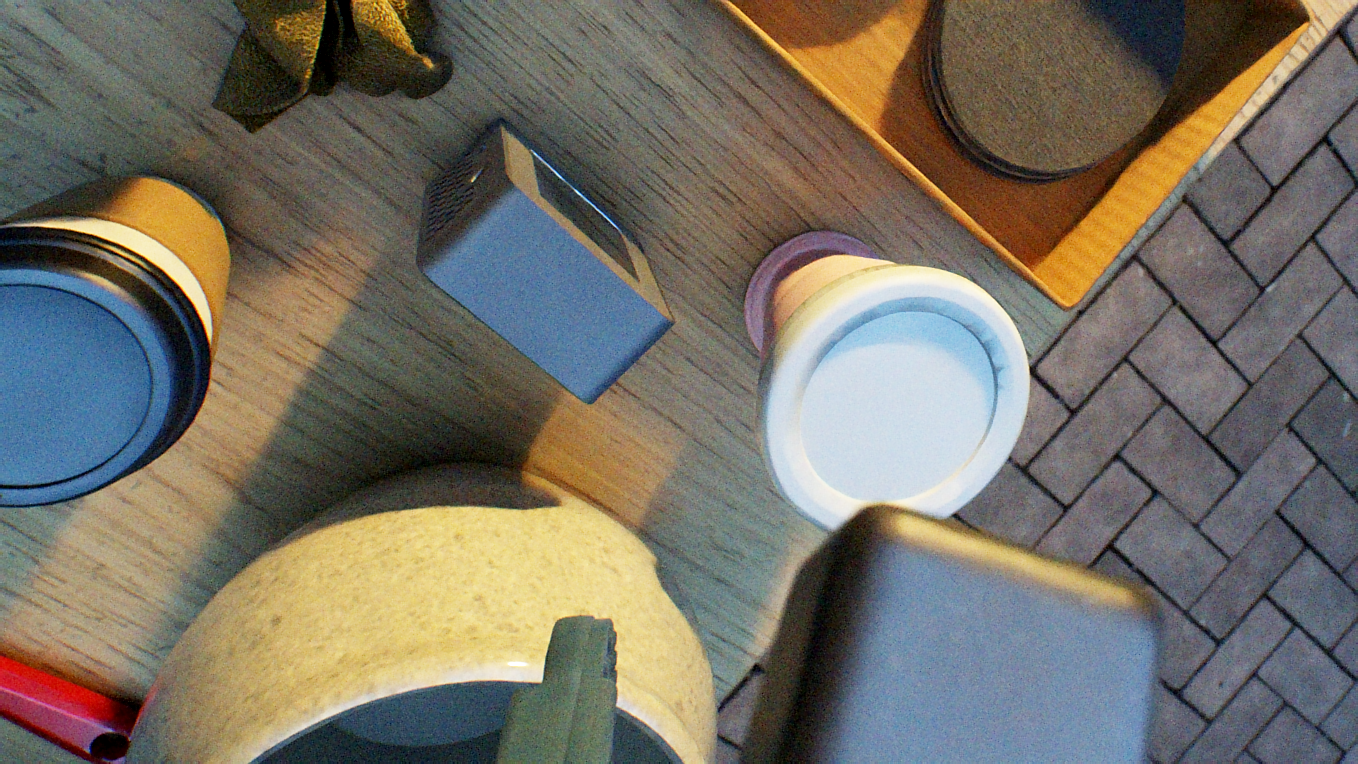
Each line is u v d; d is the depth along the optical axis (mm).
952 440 365
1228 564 1776
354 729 408
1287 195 1617
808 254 426
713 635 463
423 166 374
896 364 350
